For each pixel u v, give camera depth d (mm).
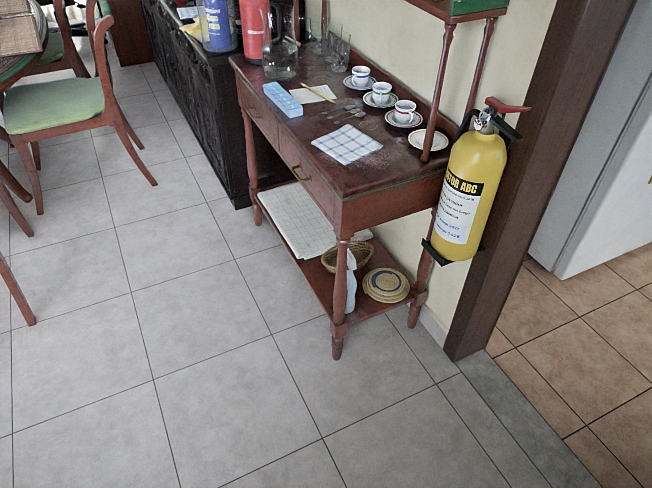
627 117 1511
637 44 1416
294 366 1706
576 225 1826
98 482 1412
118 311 1876
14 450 1477
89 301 1910
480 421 1565
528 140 1096
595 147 1642
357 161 1242
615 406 1610
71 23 4170
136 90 3256
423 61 1370
